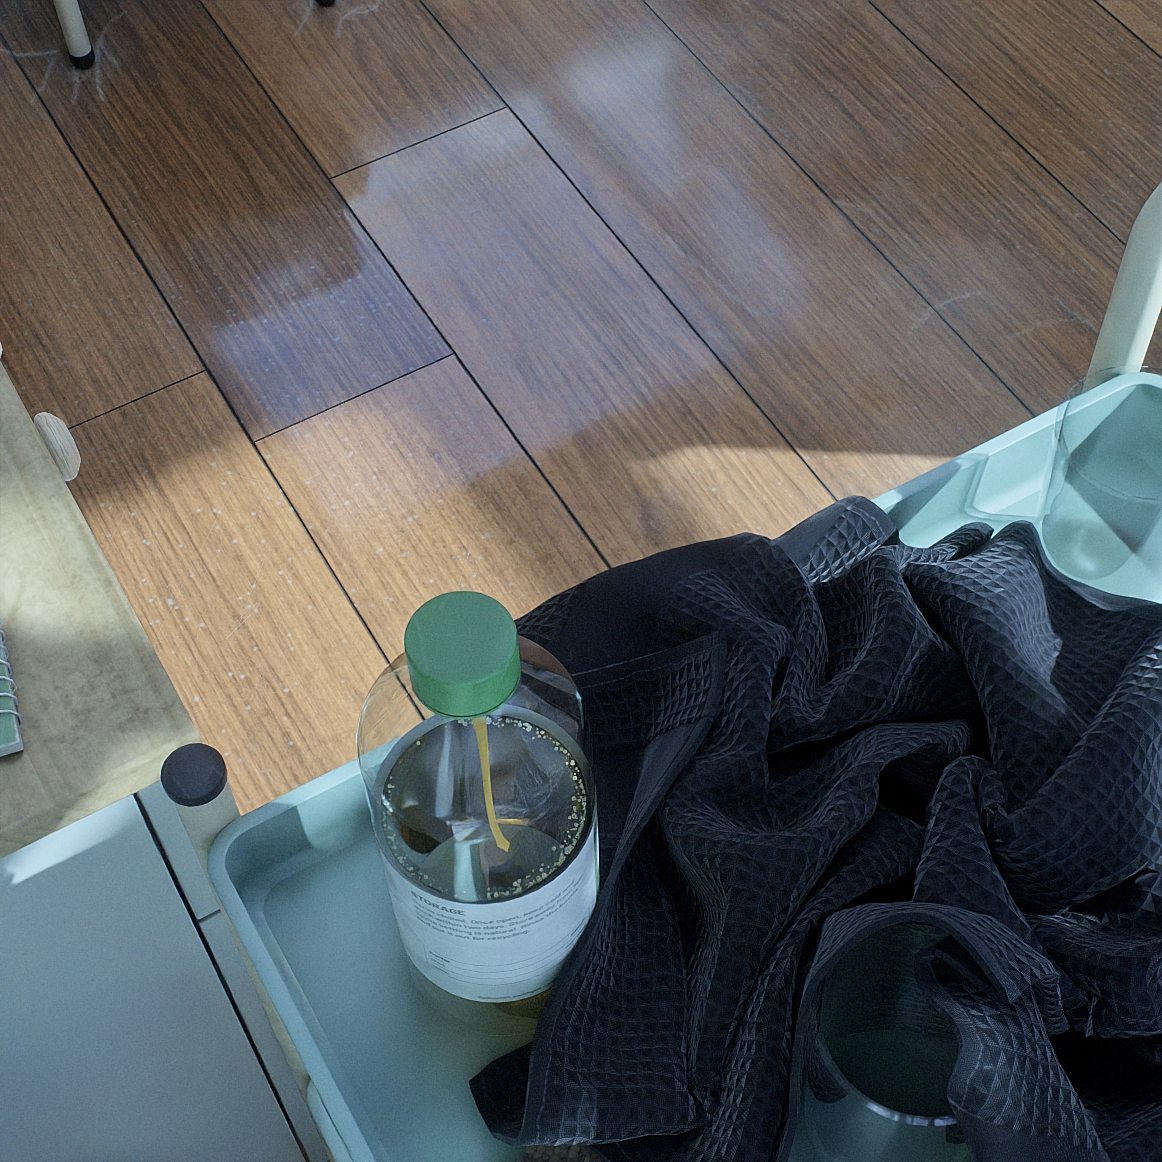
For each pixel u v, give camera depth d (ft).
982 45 6.280
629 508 5.210
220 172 6.014
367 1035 2.217
